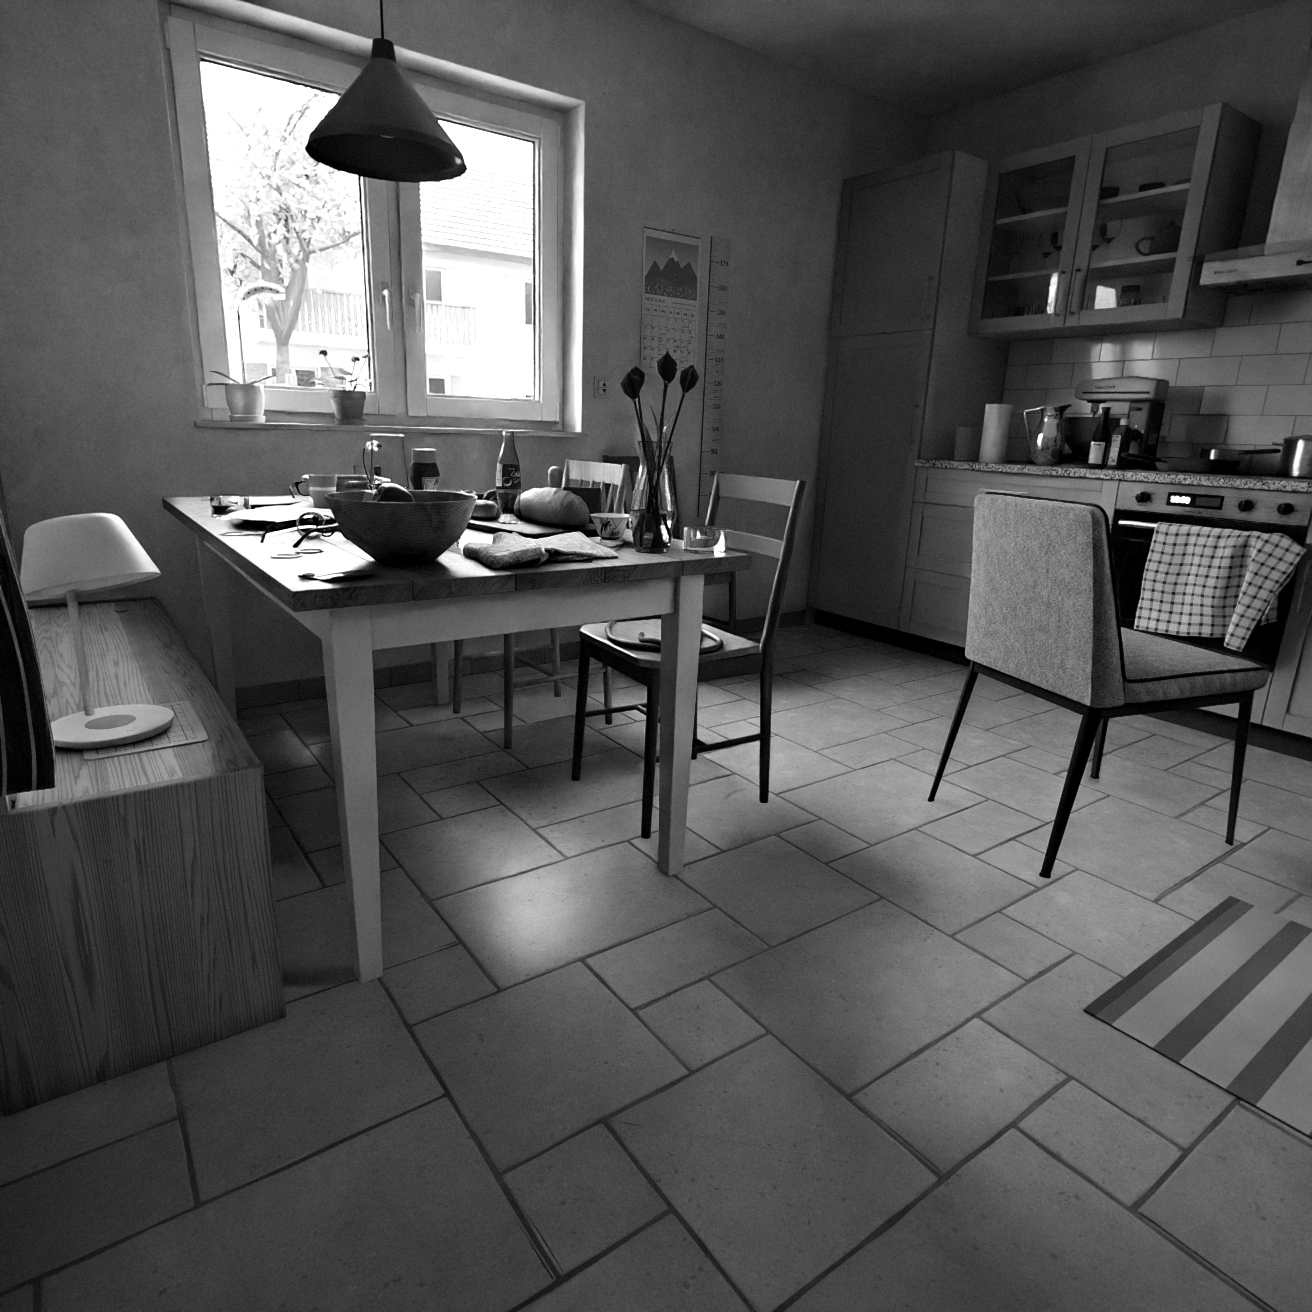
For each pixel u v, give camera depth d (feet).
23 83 7.221
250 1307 3.134
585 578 4.885
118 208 7.797
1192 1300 3.279
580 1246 3.410
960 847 6.846
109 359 8.024
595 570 4.912
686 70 10.851
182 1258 3.307
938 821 7.297
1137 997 5.038
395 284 9.843
